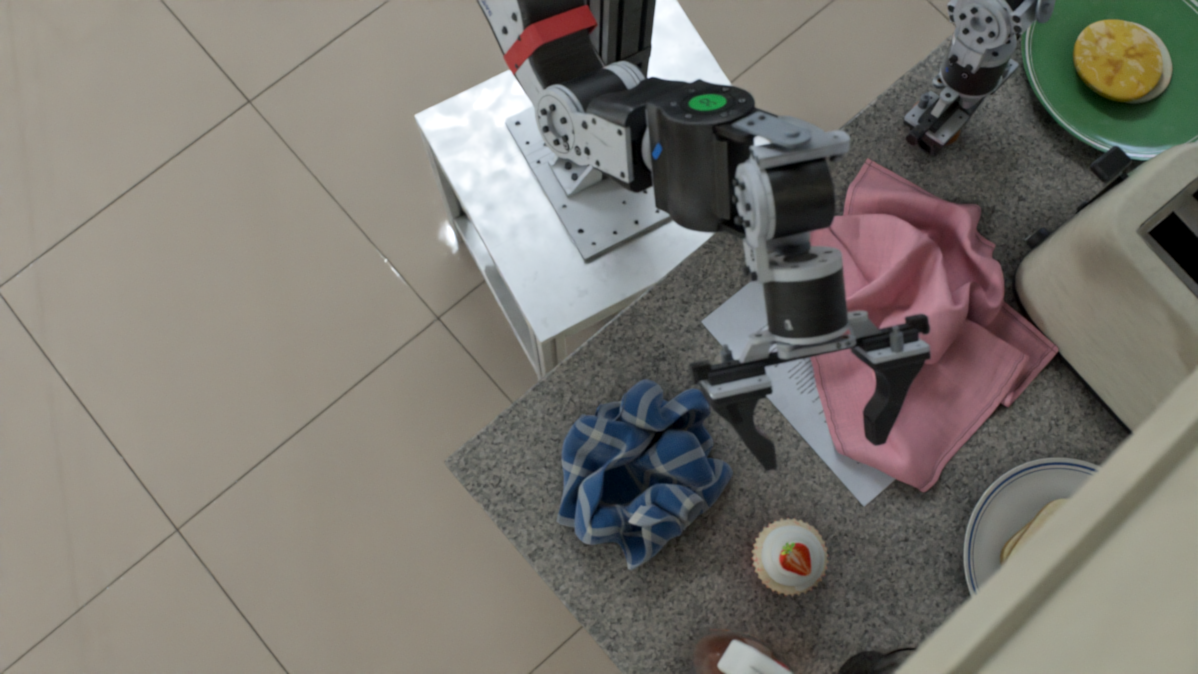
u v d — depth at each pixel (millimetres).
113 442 1896
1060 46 1116
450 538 1859
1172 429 404
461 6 2146
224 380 1930
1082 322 950
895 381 745
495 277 1843
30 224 2007
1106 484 412
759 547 936
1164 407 442
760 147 686
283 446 1899
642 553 964
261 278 1984
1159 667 262
